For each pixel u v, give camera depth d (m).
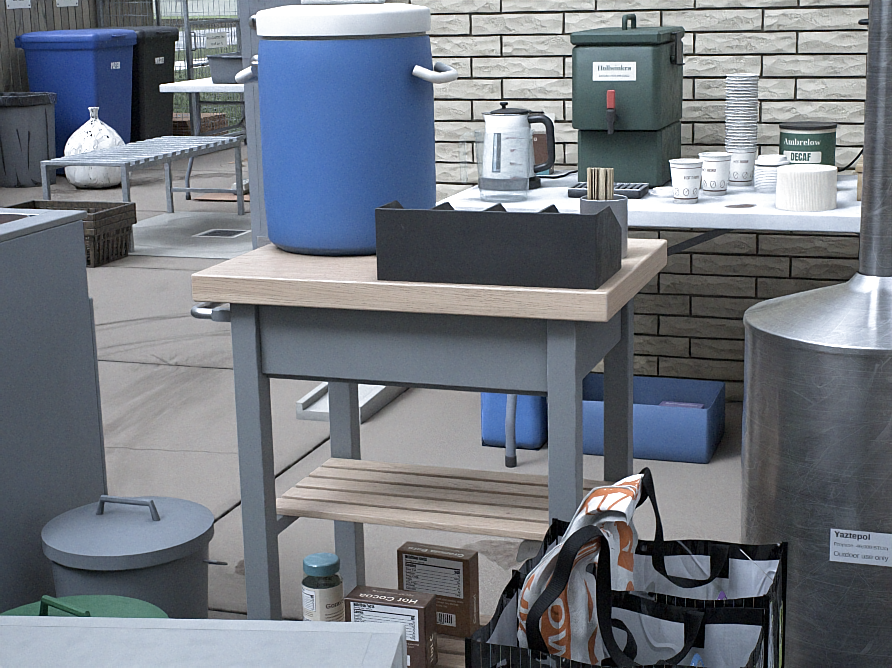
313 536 3.687
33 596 2.827
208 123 12.184
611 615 1.939
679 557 2.110
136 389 5.082
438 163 4.905
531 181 4.250
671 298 4.751
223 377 5.210
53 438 2.862
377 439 4.458
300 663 1.265
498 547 3.586
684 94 4.596
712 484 3.993
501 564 3.481
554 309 2.181
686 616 1.900
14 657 1.291
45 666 1.272
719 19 4.513
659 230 4.726
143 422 4.693
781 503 2.260
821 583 2.233
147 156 7.879
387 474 2.693
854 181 4.253
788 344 2.196
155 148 8.287
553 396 2.236
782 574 2.044
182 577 2.681
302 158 2.445
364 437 4.481
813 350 2.166
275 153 2.483
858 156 4.343
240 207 8.864
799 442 2.213
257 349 2.385
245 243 7.894
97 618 1.366
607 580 1.801
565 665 1.754
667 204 3.912
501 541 3.624
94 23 11.975
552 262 2.182
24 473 2.778
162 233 8.282
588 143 4.220
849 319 2.198
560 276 2.182
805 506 2.226
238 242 7.931
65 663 1.277
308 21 2.390
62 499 2.902
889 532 2.179
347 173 2.435
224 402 4.896
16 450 2.751
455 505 2.525
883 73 2.198
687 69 4.577
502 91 4.792
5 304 2.696
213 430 4.590
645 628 1.928
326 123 2.418
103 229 7.310
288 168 2.465
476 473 2.687
